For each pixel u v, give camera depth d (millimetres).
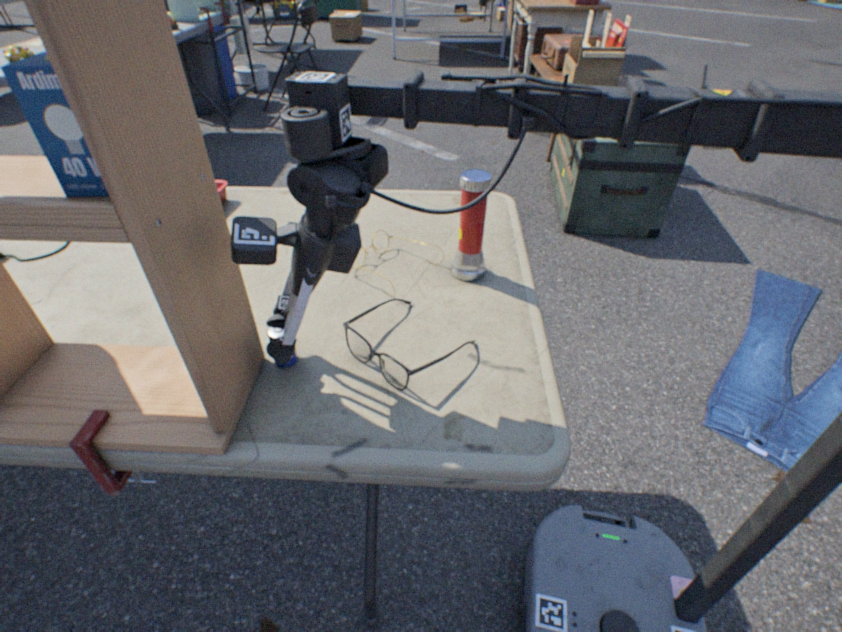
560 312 1955
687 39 6366
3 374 633
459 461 571
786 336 1822
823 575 1165
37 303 816
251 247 495
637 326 1884
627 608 969
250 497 1335
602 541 1074
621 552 1055
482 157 3243
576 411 1560
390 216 1047
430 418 621
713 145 442
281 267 895
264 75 4553
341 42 6387
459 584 1156
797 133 419
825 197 2740
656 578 1012
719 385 1632
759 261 2234
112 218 399
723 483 1357
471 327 759
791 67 5130
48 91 390
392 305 804
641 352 1771
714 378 1668
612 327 1880
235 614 1109
